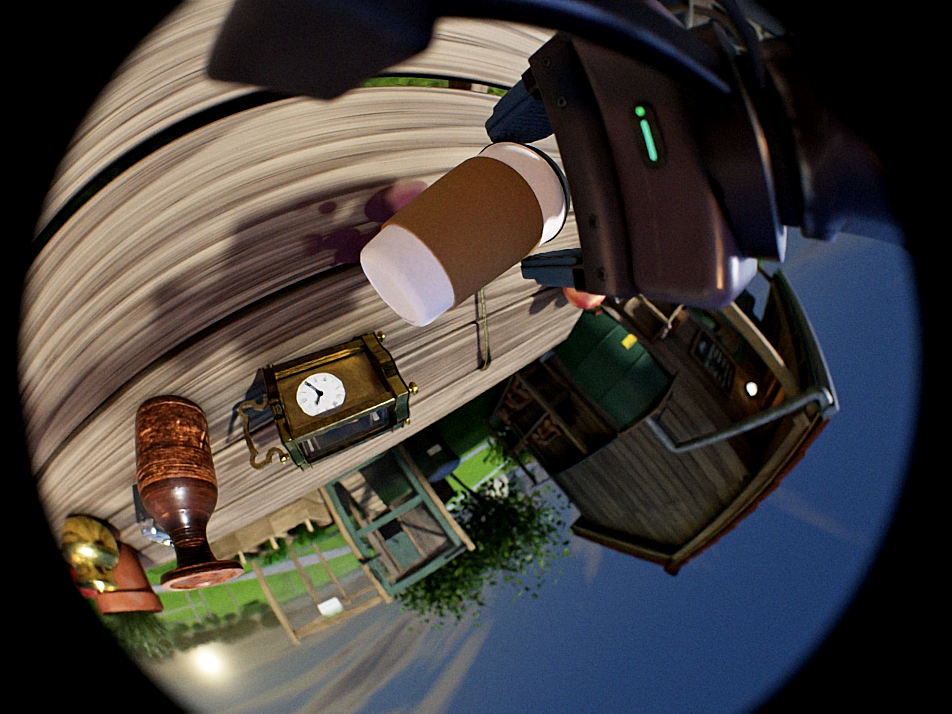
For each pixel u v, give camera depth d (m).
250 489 0.302
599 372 1.730
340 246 0.175
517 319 0.472
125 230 0.052
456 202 0.095
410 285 0.094
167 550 0.210
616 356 1.670
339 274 0.197
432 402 0.499
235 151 0.081
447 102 0.135
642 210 0.057
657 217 0.054
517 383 2.986
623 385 1.630
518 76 0.138
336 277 0.196
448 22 0.082
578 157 0.067
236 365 0.176
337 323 0.229
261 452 0.270
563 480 3.774
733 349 3.595
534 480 3.642
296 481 0.379
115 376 0.081
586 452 2.401
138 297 0.079
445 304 0.109
